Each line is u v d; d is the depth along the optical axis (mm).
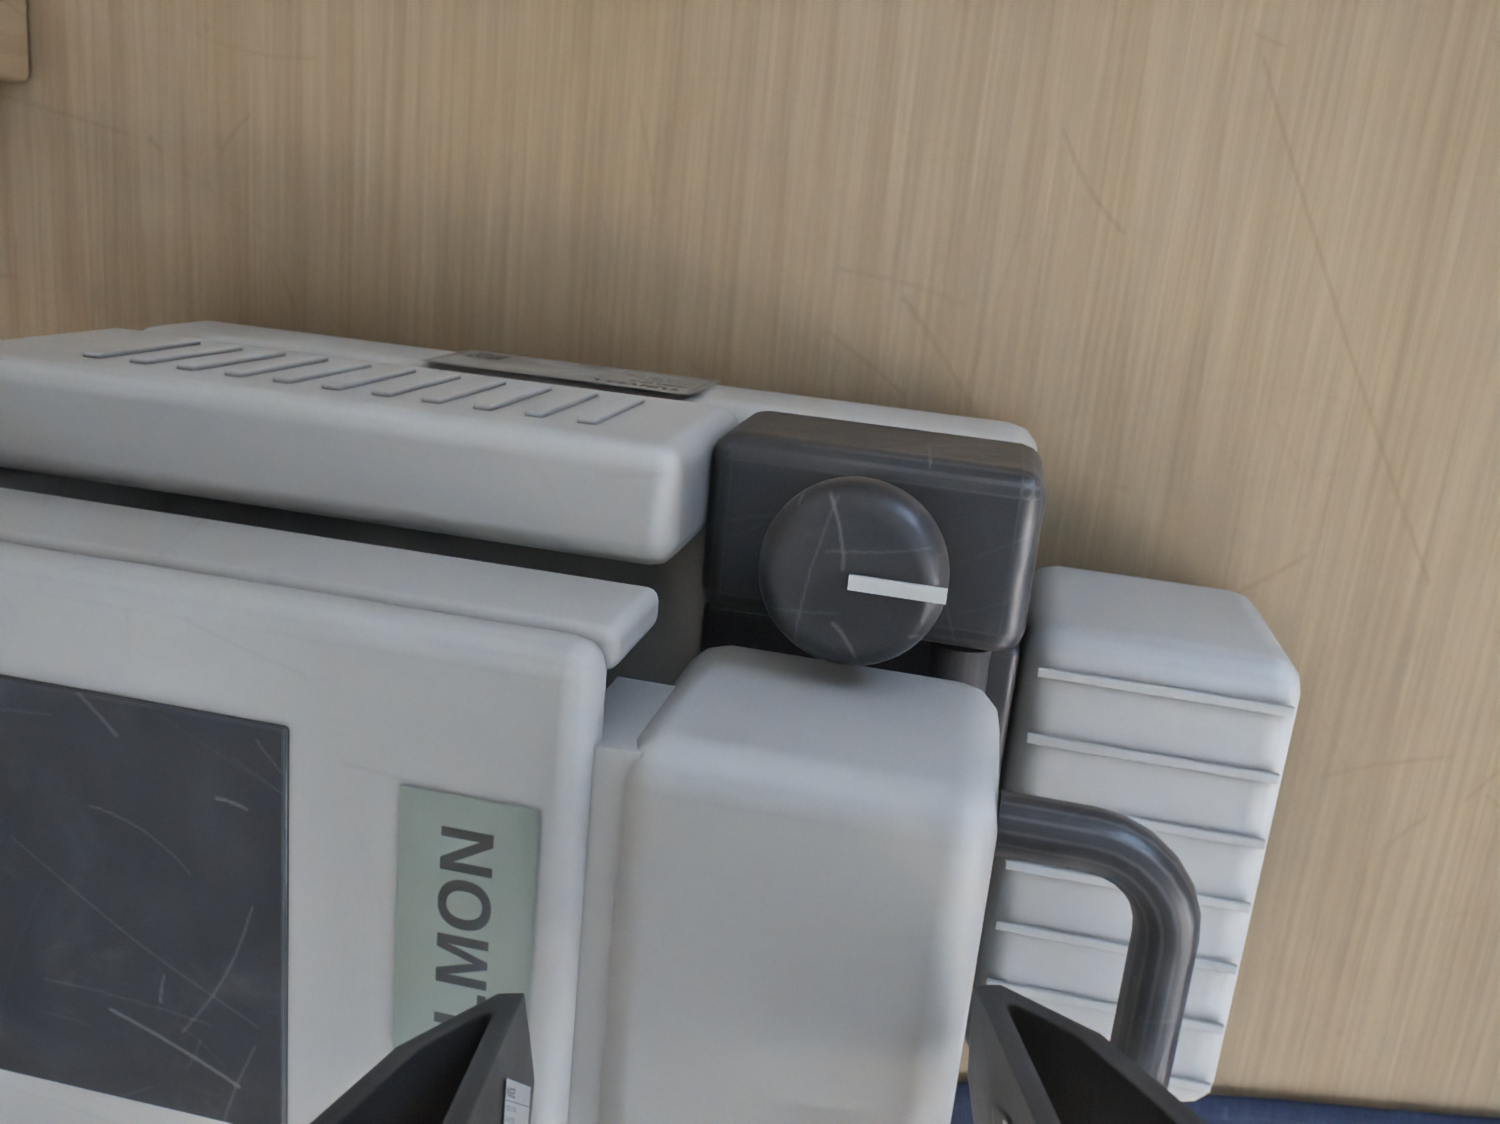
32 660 160
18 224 264
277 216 253
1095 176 223
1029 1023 137
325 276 254
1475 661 230
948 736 161
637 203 239
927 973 149
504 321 249
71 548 166
